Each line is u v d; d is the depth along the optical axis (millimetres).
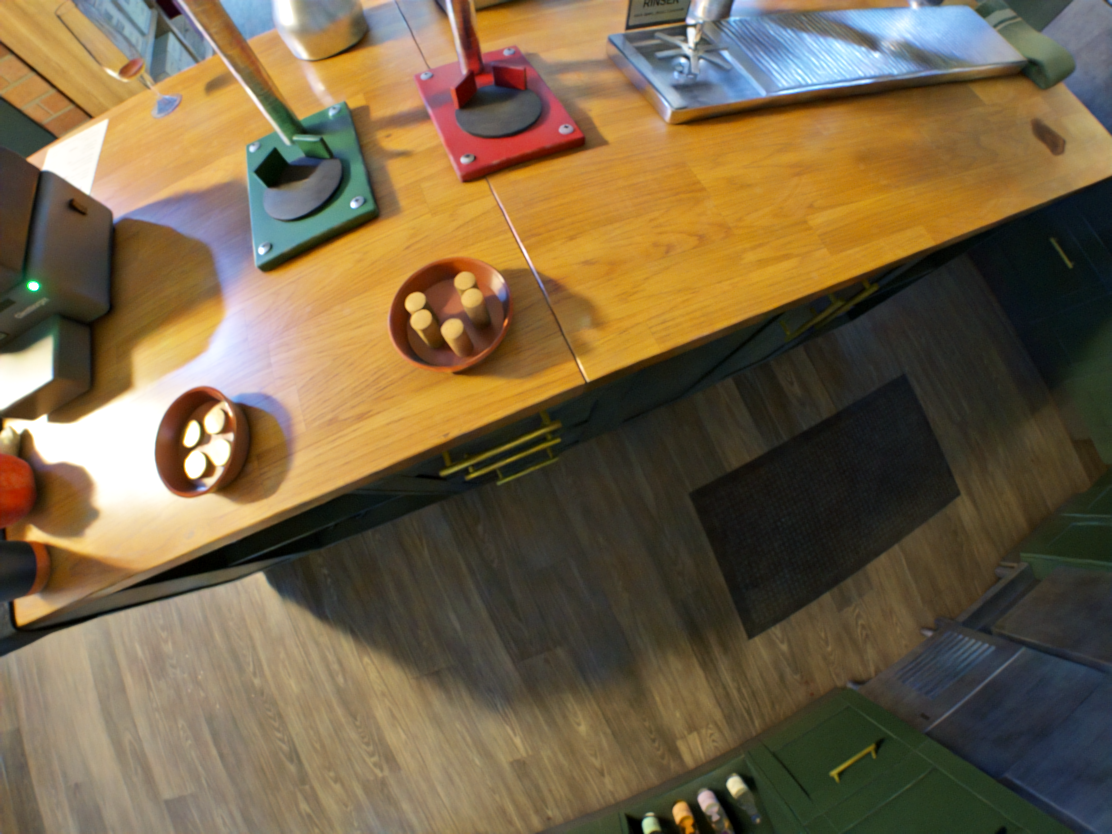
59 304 309
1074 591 819
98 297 341
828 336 1365
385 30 463
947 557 1178
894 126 422
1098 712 537
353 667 1128
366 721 1088
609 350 346
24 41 841
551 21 460
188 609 1153
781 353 1224
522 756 1069
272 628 1149
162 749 1034
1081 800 438
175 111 441
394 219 379
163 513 315
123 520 312
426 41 453
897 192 394
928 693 844
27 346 303
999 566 1161
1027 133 435
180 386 343
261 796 1013
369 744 1070
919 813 567
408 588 1188
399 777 1046
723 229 374
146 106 449
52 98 1009
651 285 359
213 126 428
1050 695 633
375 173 395
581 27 456
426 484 710
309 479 323
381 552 1212
